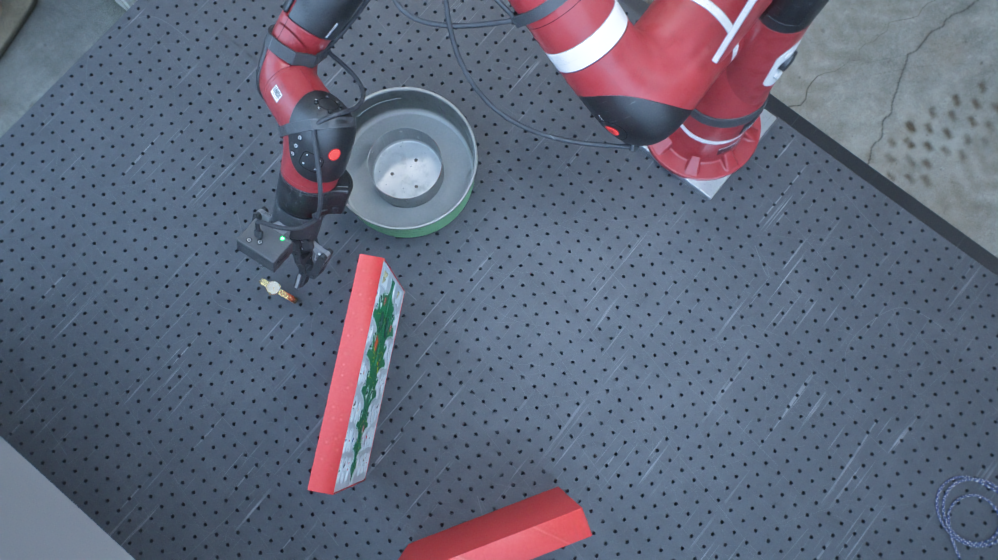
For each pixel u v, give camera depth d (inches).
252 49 55.37
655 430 50.62
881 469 50.03
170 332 51.79
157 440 50.54
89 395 51.08
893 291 52.08
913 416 50.62
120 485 50.05
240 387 51.13
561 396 50.93
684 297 52.07
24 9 86.72
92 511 49.78
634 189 53.42
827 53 86.35
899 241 52.69
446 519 49.58
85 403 50.99
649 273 52.37
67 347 51.65
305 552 49.26
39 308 52.12
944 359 51.27
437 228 52.16
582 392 50.97
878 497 49.73
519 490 49.88
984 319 51.72
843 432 50.45
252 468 50.20
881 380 51.04
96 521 49.67
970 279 52.21
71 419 50.81
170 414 50.84
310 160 40.76
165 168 53.83
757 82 42.88
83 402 51.00
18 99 85.76
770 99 54.67
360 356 40.96
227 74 55.04
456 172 53.65
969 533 49.33
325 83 54.90
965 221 82.89
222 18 55.80
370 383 45.57
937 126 84.78
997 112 85.03
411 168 53.67
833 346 51.45
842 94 85.49
